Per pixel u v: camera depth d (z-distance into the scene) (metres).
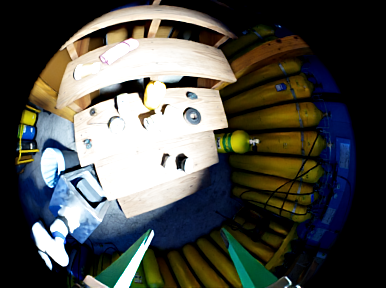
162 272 0.876
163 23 0.372
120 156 0.596
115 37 0.340
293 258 0.555
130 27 0.286
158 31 0.497
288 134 0.619
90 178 0.697
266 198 1.010
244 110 1.009
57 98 0.131
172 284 0.696
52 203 0.270
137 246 0.080
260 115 0.805
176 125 0.526
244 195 1.322
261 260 0.735
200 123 0.592
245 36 0.377
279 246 0.733
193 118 0.572
